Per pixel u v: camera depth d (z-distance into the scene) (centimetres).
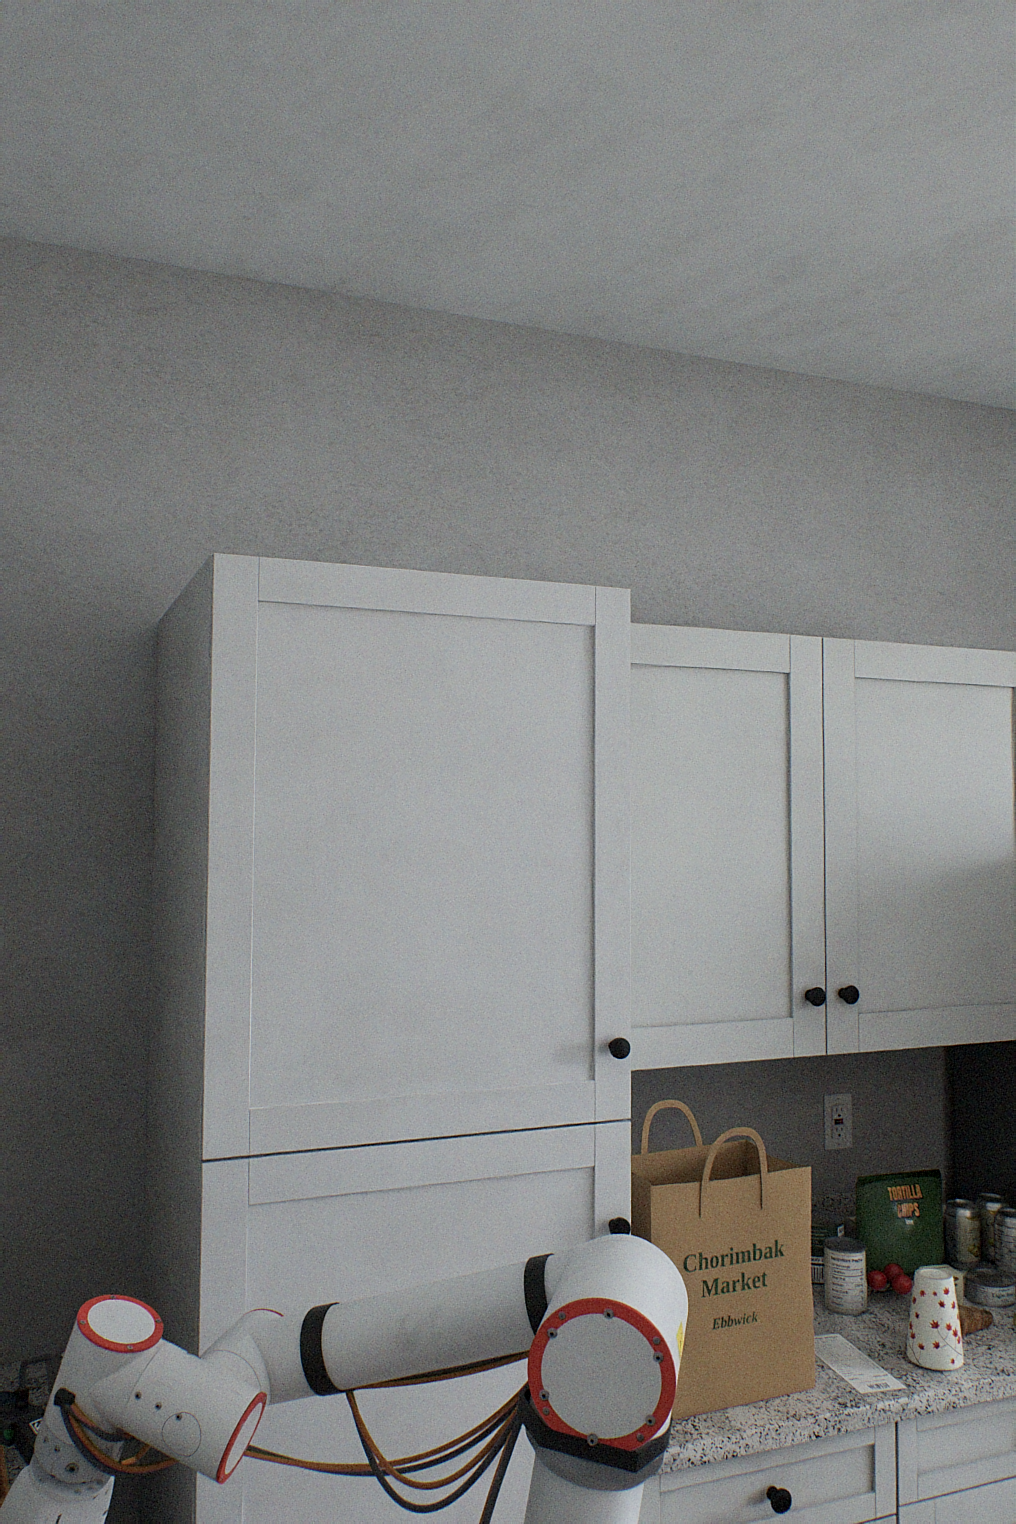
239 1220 155.0
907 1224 236.0
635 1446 94.7
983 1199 247.9
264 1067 157.9
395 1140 163.2
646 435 252.6
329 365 227.6
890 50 156.5
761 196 192.9
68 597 208.1
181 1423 108.5
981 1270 232.0
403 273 220.5
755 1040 216.4
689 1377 181.7
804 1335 190.5
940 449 281.9
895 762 232.1
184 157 182.5
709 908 215.1
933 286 224.8
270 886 159.4
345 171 186.2
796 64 159.5
